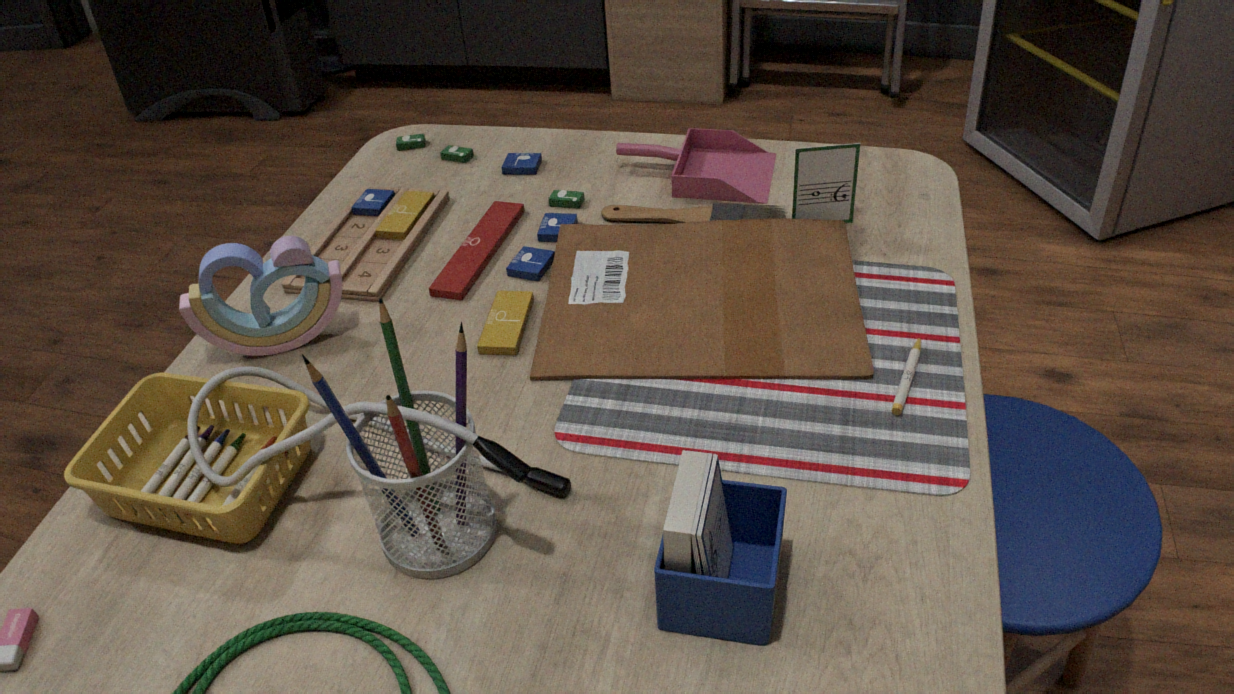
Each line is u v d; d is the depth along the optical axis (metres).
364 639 0.569
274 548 0.637
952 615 0.557
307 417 0.741
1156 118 1.637
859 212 0.920
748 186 0.969
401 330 0.822
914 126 2.241
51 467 1.511
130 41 2.478
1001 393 1.494
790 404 0.712
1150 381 1.486
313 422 0.736
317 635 0.579
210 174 2.311
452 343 0.802
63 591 0.614
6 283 1.989
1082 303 1.661
